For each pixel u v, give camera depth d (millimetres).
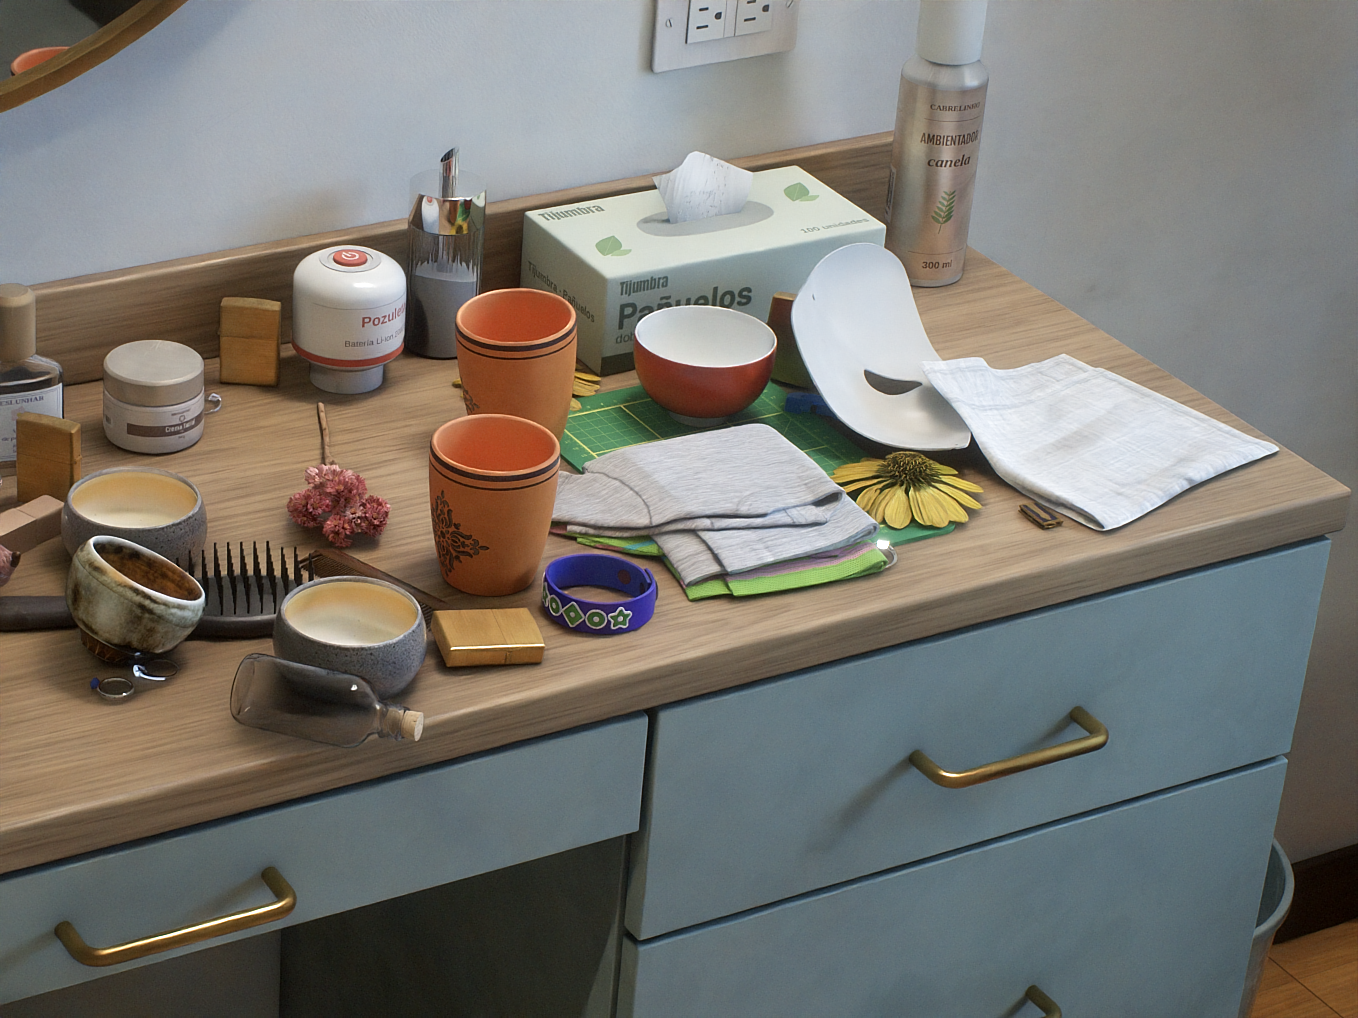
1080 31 2444
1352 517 2833
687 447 2050
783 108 2348
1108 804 2124
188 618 1833
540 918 2084
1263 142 2582
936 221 2308
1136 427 2147
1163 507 2064
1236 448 2120
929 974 2117
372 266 2130
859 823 2023
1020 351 2249
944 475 2091
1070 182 2507
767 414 2148
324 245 2198
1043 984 2175
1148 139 2525
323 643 1811
